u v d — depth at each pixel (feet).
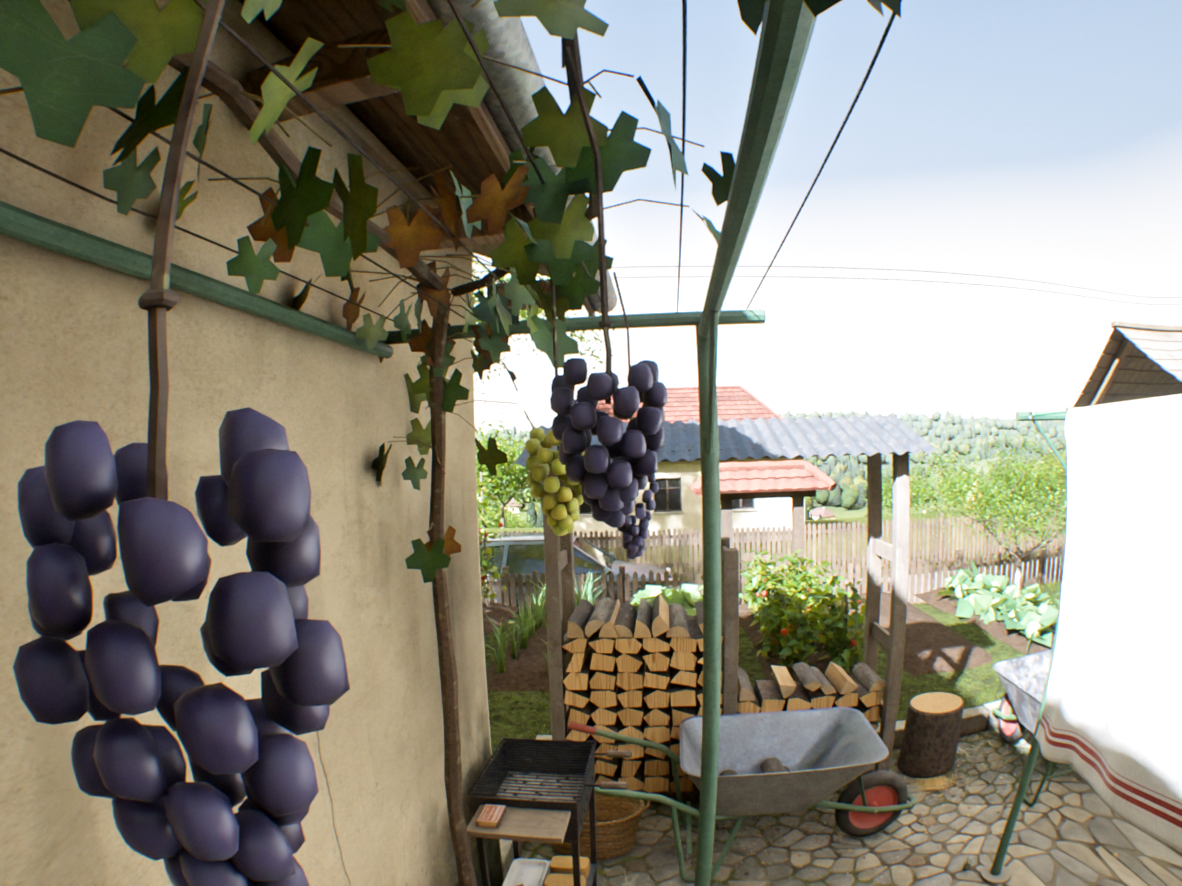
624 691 10.044
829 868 7.407
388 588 5.080
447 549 5.564
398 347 5.449
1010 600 16.537
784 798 7.561
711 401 4.232
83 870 1.631
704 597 4.655
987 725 10.750
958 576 20.270
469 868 5.174
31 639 1.604
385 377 5.176
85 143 1.810
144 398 2.449
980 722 10.754
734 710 9.761
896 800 7.978
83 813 1.662
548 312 3.766
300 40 3.273
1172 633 3.045
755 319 4.589
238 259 2.478
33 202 1.610
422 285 4.138
